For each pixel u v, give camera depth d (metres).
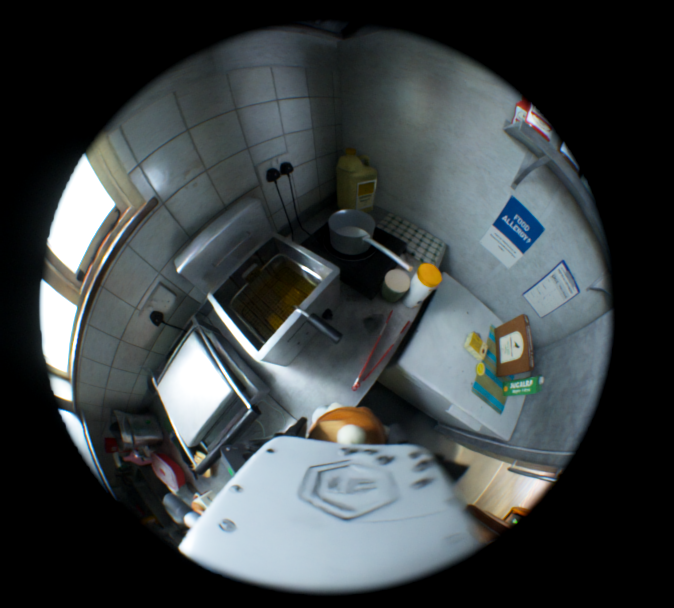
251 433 0.392
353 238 0.484
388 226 0.698
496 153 0.173
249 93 0.149
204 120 0.145
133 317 0.282
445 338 0.527
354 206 0.674
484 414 0.372
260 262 0.459
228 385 0.303
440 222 0.604
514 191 0.220
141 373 0.351
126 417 0.196
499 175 0.230
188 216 0.323
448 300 0.589
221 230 0.304
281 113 0.275
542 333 0.378
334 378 0.461
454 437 0.682
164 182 0.194
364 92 0.256
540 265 0.277
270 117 0.268
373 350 0.464
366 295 0.535
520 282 0.420
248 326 0.371
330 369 0.473
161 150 0.121
